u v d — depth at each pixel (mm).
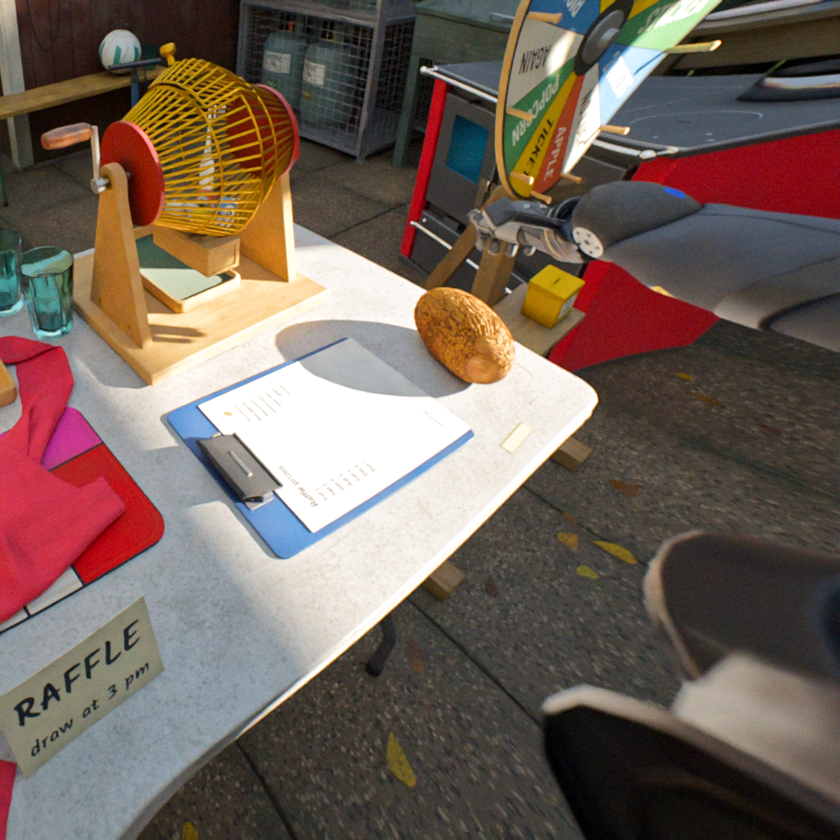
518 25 786
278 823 942
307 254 1079
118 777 439
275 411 763
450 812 969
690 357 1781
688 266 431
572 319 1194
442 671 1095
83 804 428
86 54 3203
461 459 678
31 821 424
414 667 1100
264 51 3577
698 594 180
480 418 728
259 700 480
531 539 1303
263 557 603
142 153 744
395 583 559
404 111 2937
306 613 546
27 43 3006
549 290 1152
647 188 464
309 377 810
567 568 1250
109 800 429
